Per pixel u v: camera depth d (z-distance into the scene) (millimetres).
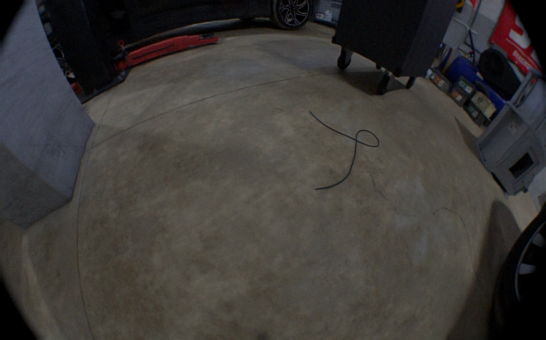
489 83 679
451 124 712
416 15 314
